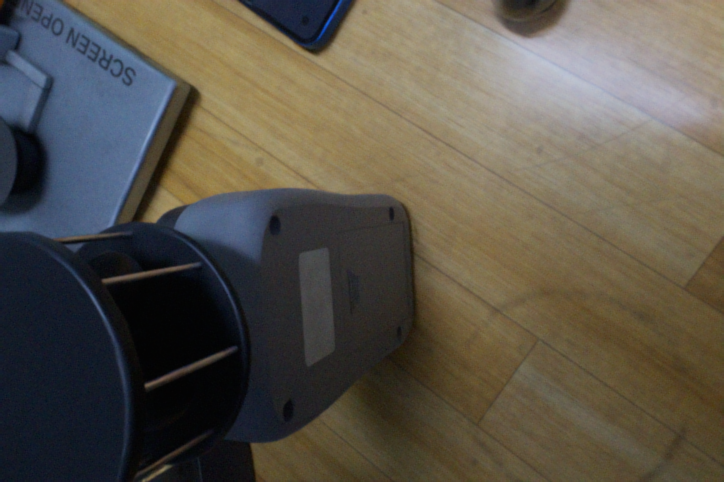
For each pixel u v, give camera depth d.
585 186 0.199
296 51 0.237
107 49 0.252
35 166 0.270
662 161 0.190
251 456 0.262
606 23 0.193
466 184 0.215
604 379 0.202
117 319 0.082
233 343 0.106
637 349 0.197
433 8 0.214
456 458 0.225
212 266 0.107
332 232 0.159
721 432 0.189
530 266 0.208
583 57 0.196
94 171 0.260
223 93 0.252
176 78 0.245
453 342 0.222
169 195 0.268
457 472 0.225
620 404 0.201
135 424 0.081
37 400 0.087
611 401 0.202
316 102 0.236
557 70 0.200
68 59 0.261
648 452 0.198
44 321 0.085
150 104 0.245
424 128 0.219
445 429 0.226
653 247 0.193
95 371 0.082
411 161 0.222
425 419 0.229
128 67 0.248
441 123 0.217
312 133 0.237
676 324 0.192
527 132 0.205
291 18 0.225
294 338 0.138
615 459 0.203
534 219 0.207
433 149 0.219
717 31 0.181
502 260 0.212
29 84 0.271
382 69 0.224
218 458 0.242
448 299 0.221
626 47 0.191
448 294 0.221
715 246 0.186
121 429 0.081
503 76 0.207
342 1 0.218
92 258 0.096
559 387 0.208
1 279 0.088
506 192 0.210
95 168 0.260
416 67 0.219
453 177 0.216
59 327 0.084
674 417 0.194
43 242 0.085
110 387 0.081
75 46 0.259
